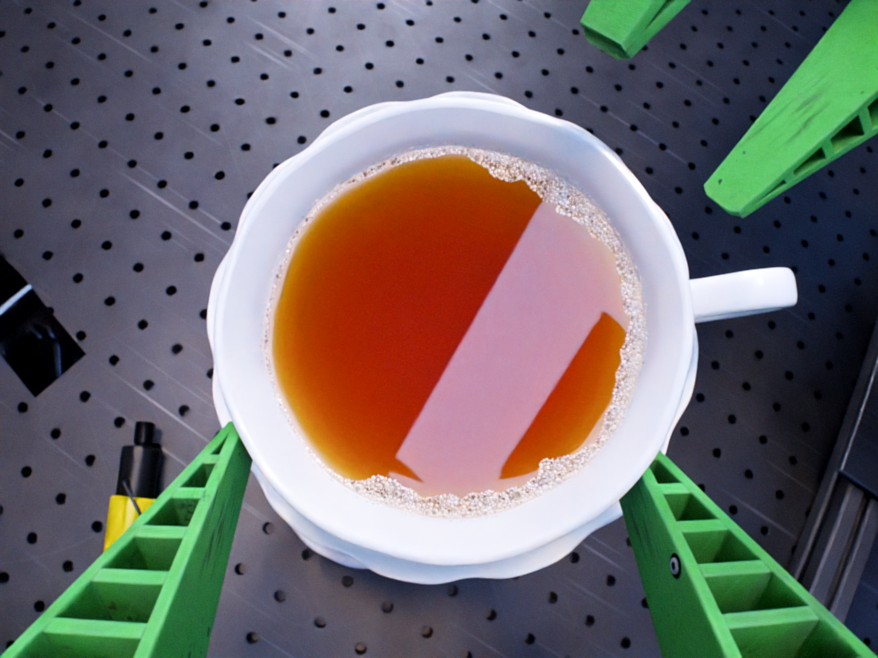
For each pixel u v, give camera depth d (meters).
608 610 0.338
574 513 0.132
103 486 0.317
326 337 0.150
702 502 0.125
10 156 0.362
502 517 0.140
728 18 0.489
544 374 0.144
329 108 0.404
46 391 0.327
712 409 0.382
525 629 0.329
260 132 0.392
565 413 0.143
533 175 0.147
